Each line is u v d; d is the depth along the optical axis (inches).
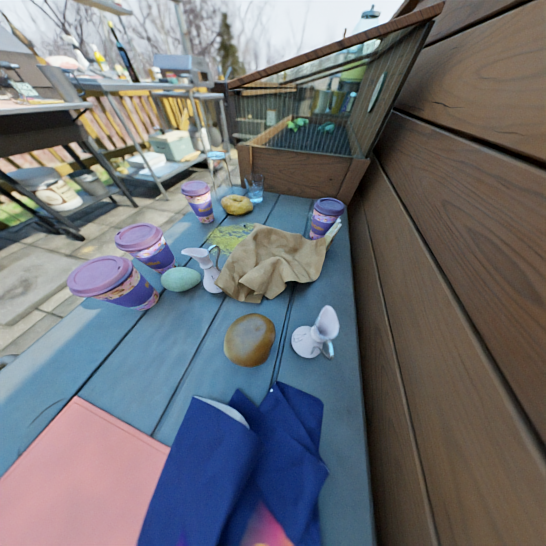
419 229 12.58
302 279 12.01
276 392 8.64
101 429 7.95
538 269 6.01
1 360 10.27
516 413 5.72
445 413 7.75
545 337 5.47
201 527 4.92
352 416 8.67
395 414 10.44
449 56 14.28
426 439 8.28
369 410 12.87
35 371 9.45
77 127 42.83
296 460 6.98
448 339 8.46
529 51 8.16
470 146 10.03
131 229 11.75
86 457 7.35
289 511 5.80
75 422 8.08
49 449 7.47
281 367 10.05
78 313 11.83
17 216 81.49
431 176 12.69
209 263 10.45
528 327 5.89
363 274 19.91
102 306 12.25
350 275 15.19
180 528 5.55
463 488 6.49
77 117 40.33
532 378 5.52
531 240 6.38
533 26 8.27
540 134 6.94
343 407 8.90
